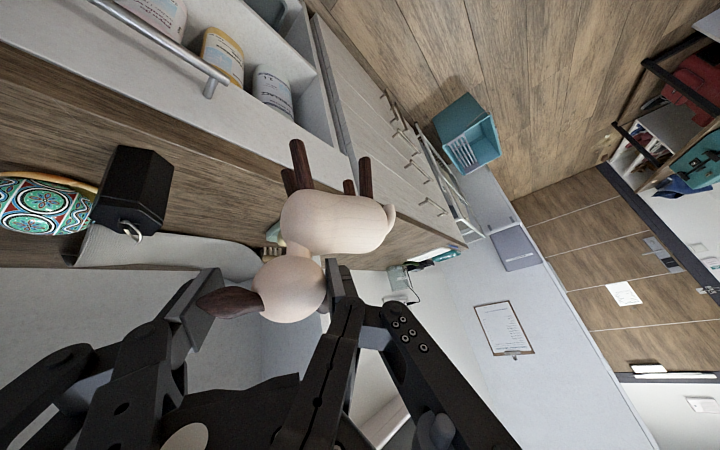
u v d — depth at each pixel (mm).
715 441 1650
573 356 1111
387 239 564
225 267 412
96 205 137
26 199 147
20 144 144
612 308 2099
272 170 235
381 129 679
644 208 2080
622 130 1642
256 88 441
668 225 1975
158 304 370
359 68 829
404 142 874
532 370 1204
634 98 1398
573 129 1667
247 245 369
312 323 362
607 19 962
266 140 250
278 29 683
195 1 371
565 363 1125
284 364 394
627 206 2154
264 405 55
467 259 1536
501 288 1370
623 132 1636
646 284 1991
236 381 405
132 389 52
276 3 650
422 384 63
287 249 117
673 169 1397
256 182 227
